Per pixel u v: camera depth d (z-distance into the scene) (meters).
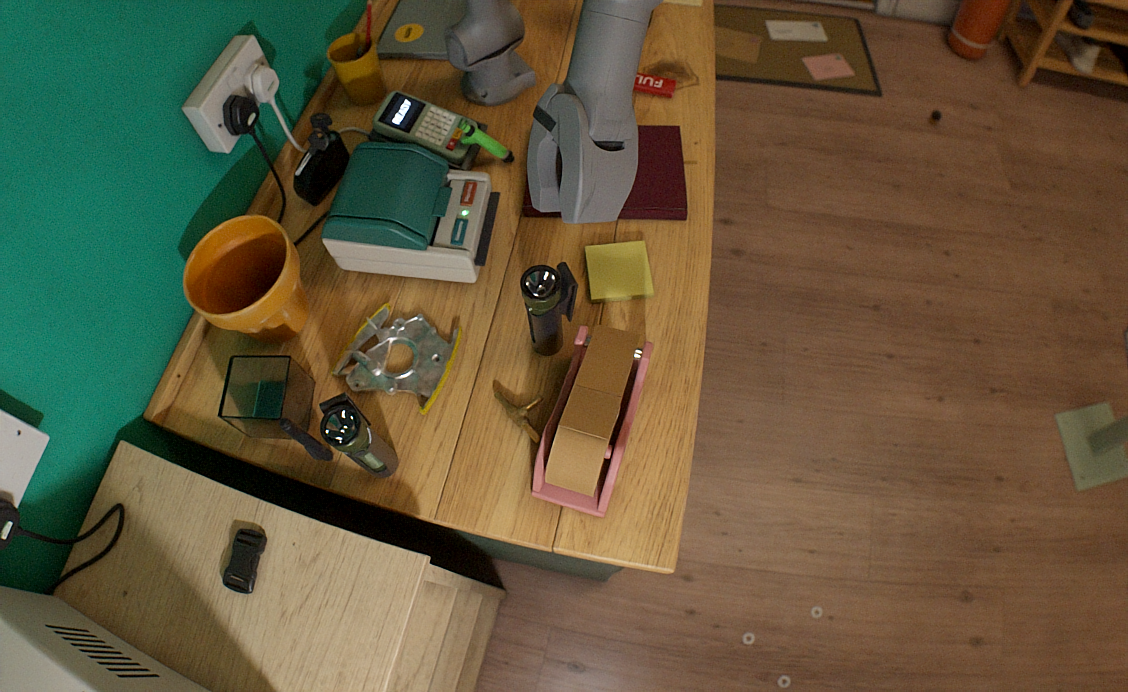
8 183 0.498
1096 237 1.277
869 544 1.029
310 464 0.653
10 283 0.508
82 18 0.554
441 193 0.748
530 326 0.669
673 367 0.648
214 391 0.729
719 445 1.243
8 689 0.338
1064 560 0.860
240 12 0.802
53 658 0.356
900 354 1.260
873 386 1.233
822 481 1.138
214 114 0.734
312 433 0.676
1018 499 0.976
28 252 0.527
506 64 0.926
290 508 1.076
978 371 1.178
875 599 0.958
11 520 0.448
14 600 0.431
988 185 1.472
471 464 0.625
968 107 1.657
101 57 0.588
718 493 1.180
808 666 0.916
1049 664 0.747
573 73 0.552
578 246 0.768
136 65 0.638
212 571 0.534
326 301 0.785
